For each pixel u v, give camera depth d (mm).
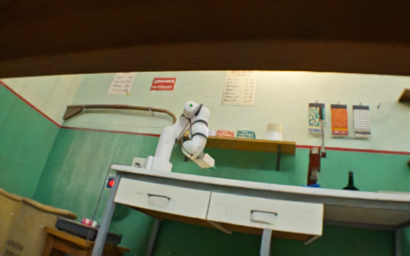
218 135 1875
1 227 1558
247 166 1831
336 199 1012
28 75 167
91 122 2412
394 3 95
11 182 1979
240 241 1608
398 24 90
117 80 2577
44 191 2187
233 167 1855
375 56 94
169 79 2394
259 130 1935
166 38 118
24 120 2091
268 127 1794
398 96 1752
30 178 2167
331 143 1743
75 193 2092
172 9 128
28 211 1502
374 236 1398
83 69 147
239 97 2110
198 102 2195
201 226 1717
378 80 1856
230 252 1591
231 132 1867
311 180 1346
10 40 168
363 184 1558
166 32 120
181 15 124
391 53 90
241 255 1566
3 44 169
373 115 1746
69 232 1525
